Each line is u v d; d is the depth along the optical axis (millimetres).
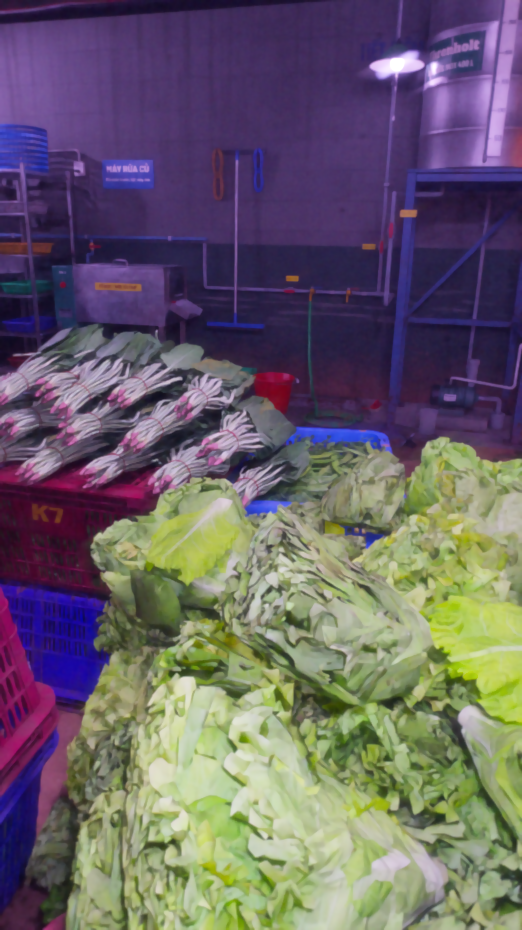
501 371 4540
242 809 317
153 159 4703
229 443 1342
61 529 1490
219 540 712
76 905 424
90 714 659
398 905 351
